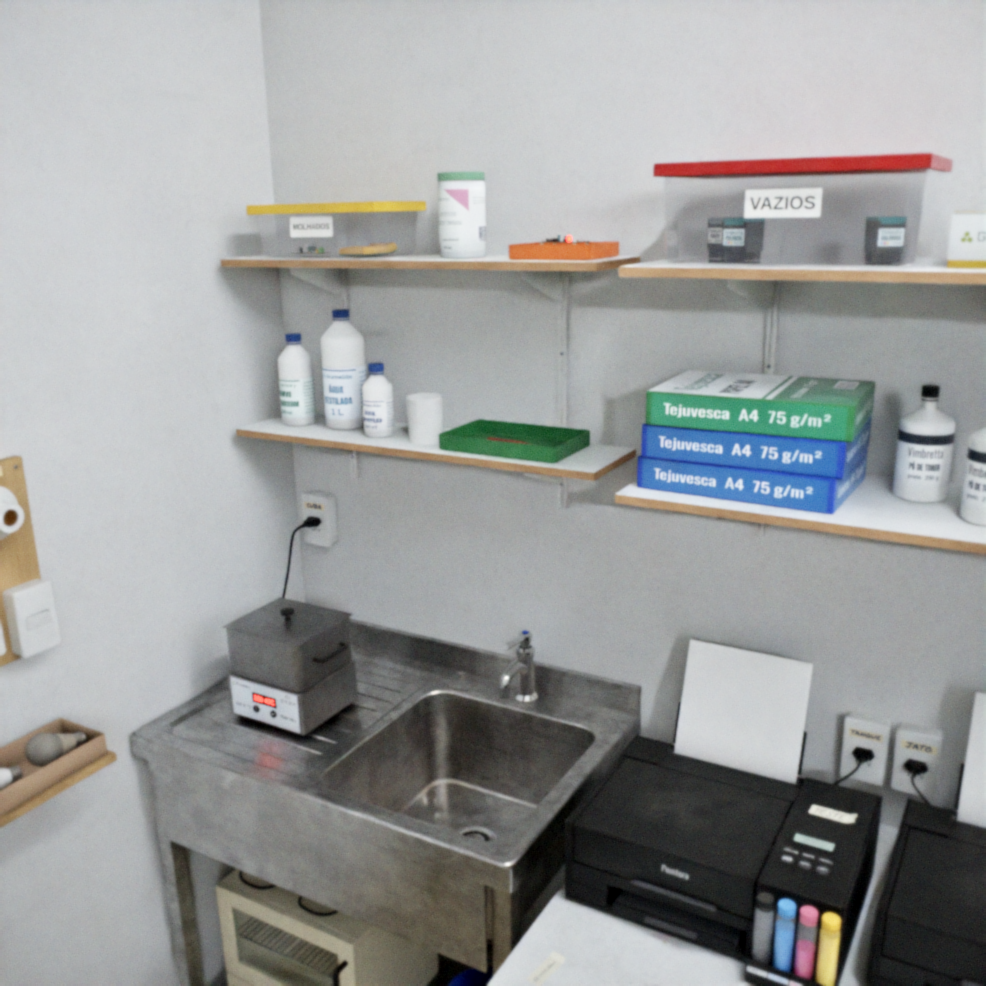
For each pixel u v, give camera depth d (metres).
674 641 1.852
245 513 2.109
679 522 1.785
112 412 1.774
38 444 1.650
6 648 1.625
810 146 1.511
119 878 1.926
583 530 1.890
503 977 1.406
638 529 1.830
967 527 1.310
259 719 1.915
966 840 1.449
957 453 1.517
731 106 1.554
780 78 1.507
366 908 1.681
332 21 1.881
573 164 1.711
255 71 1.971
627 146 1.655
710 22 1.537
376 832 1.610
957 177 1.421
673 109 1.601
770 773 1.639
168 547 1.931
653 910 1.488
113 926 1.927
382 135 1.890
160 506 1.900
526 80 1.715
